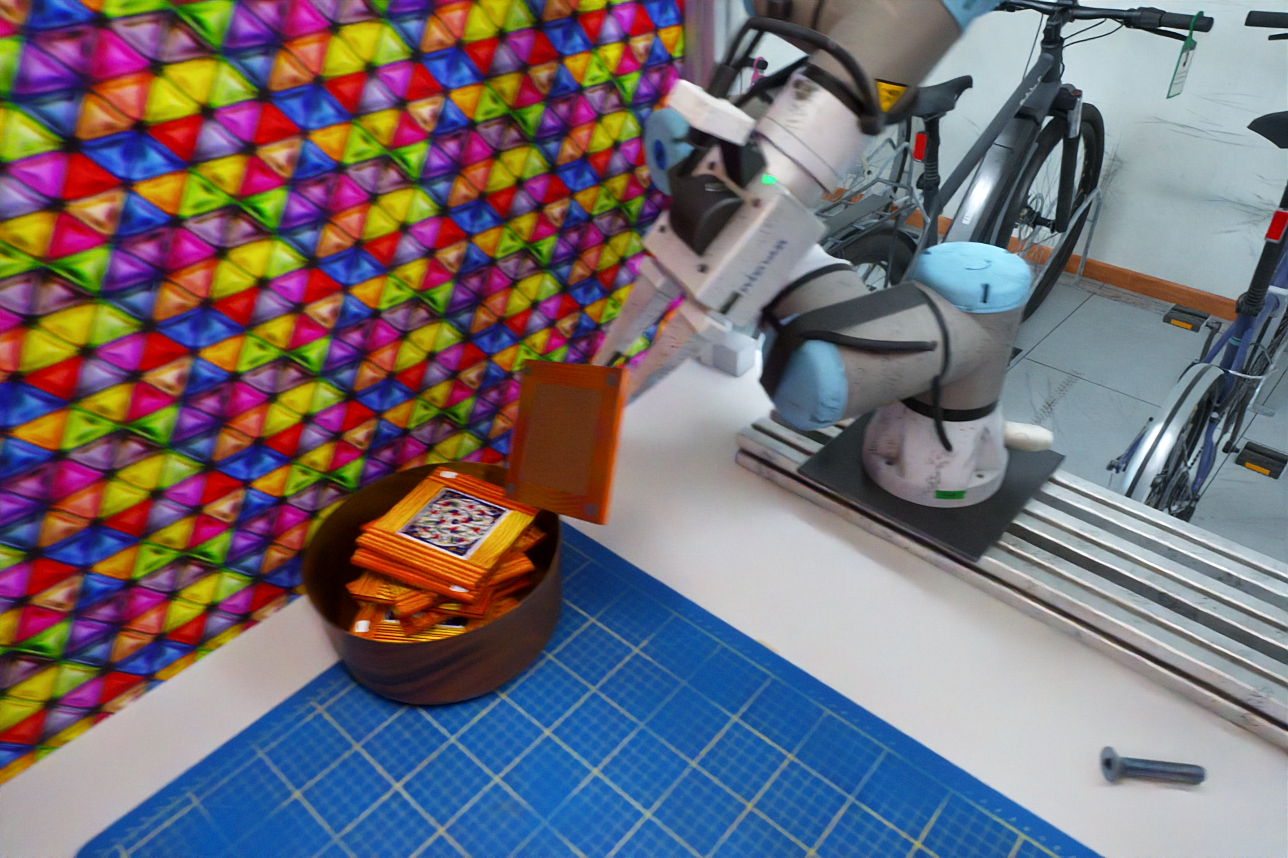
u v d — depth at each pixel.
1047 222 2.659
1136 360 2.677
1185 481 1.820
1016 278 0.680
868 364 0.649
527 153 0.769
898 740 0.643
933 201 2.017
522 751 0.645
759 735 0.649
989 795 0.606
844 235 1.803
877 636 0.723
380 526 0.682
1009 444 0.780
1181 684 0.663
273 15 0.569
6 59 0.477
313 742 0.656
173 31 0.531
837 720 0.658
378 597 0.666
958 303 0.680
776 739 0.646
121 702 0.686
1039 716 0.658
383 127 0.658
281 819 0.608
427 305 0.754
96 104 0.516
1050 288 2.913
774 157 0.528
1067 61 2.842
